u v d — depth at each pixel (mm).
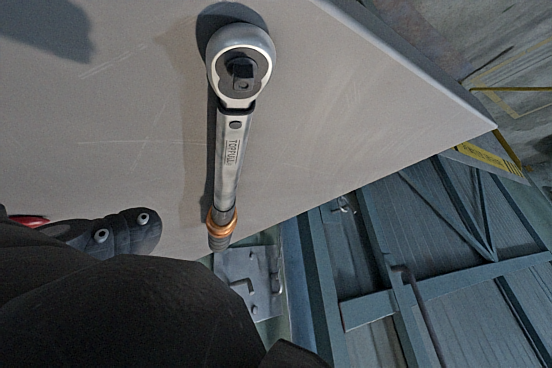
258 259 640
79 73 96
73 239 56
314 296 615
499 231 1744
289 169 208
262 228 384
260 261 641
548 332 1364
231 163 139
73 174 156
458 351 866
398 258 928
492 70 1772
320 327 582
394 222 1041
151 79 104
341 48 107
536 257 1754
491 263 1274
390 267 795
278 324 599
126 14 80
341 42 104
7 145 123
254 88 98
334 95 134
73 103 108
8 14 75
